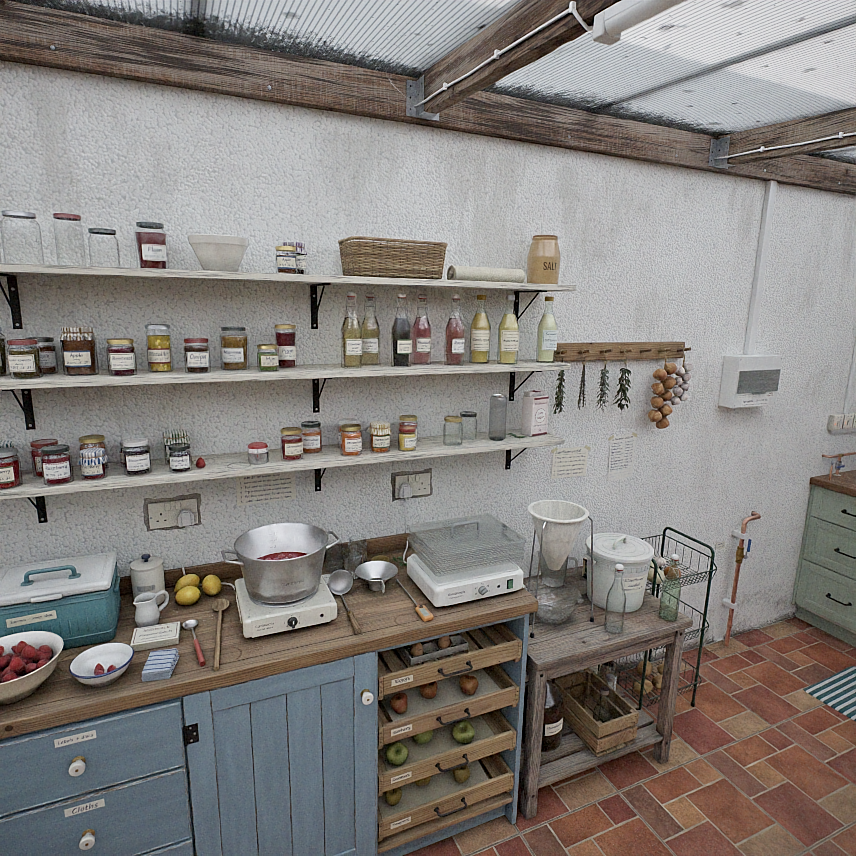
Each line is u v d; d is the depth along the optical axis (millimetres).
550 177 2165
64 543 1732
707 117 2136
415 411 2129
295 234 1828
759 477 3041
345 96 1763
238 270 1780
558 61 1649
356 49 1632
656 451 2686
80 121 1541
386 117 1842
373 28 1481
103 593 1528
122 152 1595
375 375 1807
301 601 1650
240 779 1532
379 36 1532
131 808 1417
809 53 1499
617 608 2212
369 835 1744
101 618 1539
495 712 2044
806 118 2060
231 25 1498
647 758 2336
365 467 2091
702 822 2048
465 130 1962
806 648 3120
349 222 1891
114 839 1415
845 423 3210
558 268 2063
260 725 1524
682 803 2124
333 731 1622
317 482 2018
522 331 2250
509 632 1916
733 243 2623
